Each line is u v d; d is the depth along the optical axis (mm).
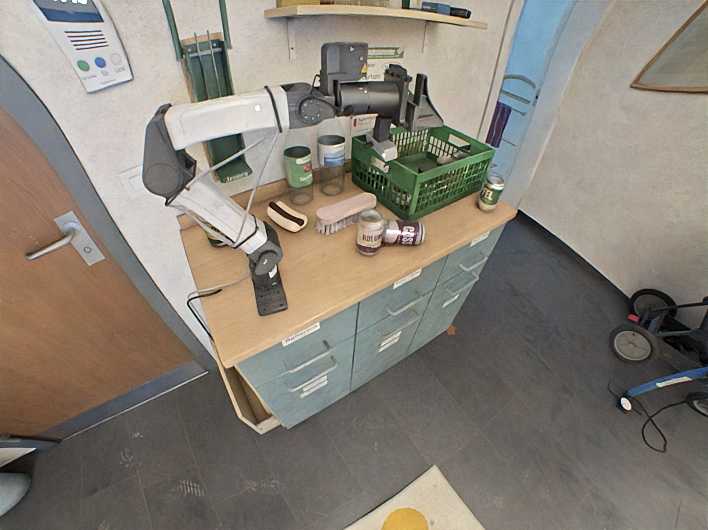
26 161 468
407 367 1470
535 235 2200
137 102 540
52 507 936
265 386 761
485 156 844
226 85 608
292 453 1188
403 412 1314
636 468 1028
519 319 1654
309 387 951
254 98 368
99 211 638
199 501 1016
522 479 1058
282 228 828
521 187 2137
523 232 2222
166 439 1187
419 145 1067
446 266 891
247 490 1069
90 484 998
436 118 471
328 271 718
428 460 1160
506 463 1119
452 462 1147
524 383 1380
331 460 1171
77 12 372
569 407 1263
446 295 1098
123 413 1247
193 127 363
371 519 994
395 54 802
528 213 2286
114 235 707
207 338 1259
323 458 1176
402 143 1011
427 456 1172
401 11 527
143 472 1068
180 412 1284
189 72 513
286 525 980
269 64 653
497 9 832
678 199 1238
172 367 1252
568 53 1326
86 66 417
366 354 1037
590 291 1796
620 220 1571
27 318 675
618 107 1304
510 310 1701
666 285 1424
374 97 417
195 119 356
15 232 533
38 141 453
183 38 499
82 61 410
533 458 1116
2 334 655
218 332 600
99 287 786
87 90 445
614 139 1399
